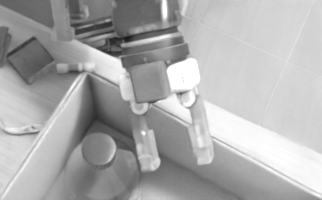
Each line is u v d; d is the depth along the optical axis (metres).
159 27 0.526
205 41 1.726
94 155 0.498
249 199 0.711
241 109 1.646
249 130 0.769
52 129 0.606
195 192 0.728
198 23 1.751
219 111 0.777
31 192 0.649
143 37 0.533
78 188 0.552
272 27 1.757
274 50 1.727
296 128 1.632
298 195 0.609
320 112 1.655
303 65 1.711
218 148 0.613
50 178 0.696
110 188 0.554
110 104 0.675
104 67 0.794
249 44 1.732
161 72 0.518
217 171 0.682
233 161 0.623
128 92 0.550
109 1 1.476
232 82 1.678
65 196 0.718
